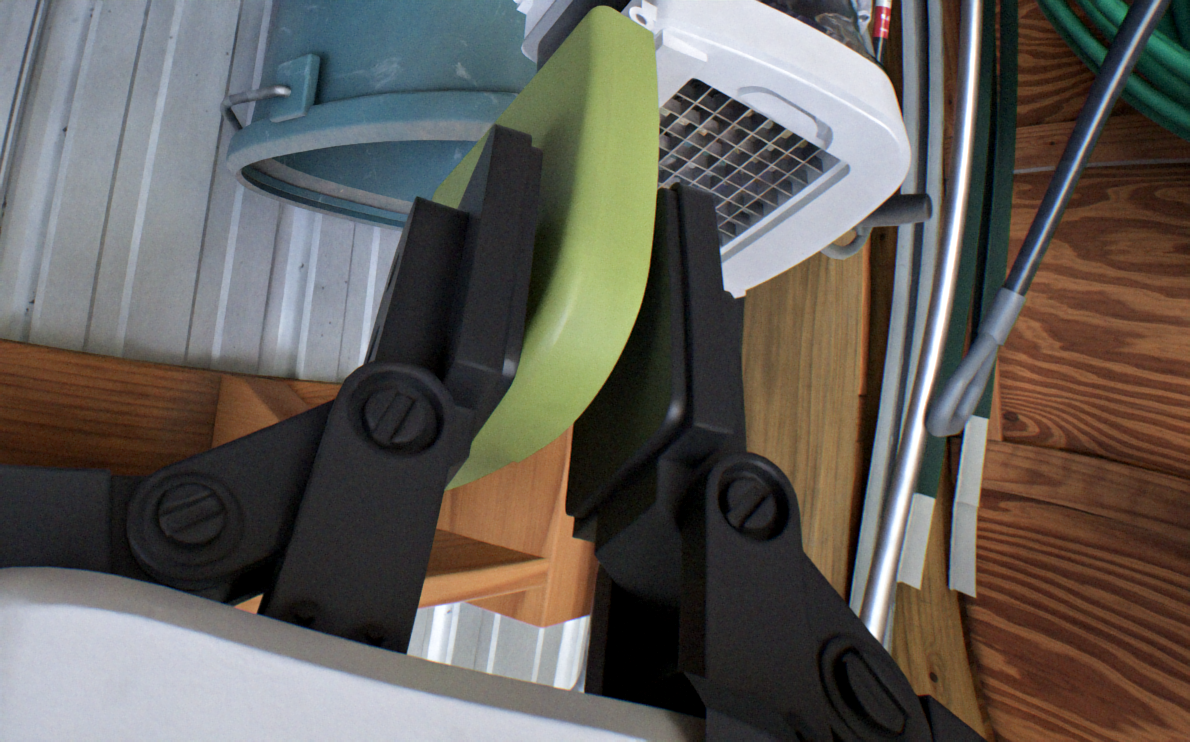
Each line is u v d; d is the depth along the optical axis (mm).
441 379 84
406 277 97
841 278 992
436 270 98
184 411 566
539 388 95
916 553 1163
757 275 184
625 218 102
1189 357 1127
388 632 60
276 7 726
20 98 576
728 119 156
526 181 101
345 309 717
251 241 671
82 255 584
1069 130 1289
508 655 760
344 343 712
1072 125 1287
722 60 143
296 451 78
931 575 1179
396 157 635
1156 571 1108
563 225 102
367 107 383
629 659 79
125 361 549
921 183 1375
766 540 72
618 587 86
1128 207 1218
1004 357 1307
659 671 78
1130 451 1146
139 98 637
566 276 96
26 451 493
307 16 467
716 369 83
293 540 65
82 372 527
